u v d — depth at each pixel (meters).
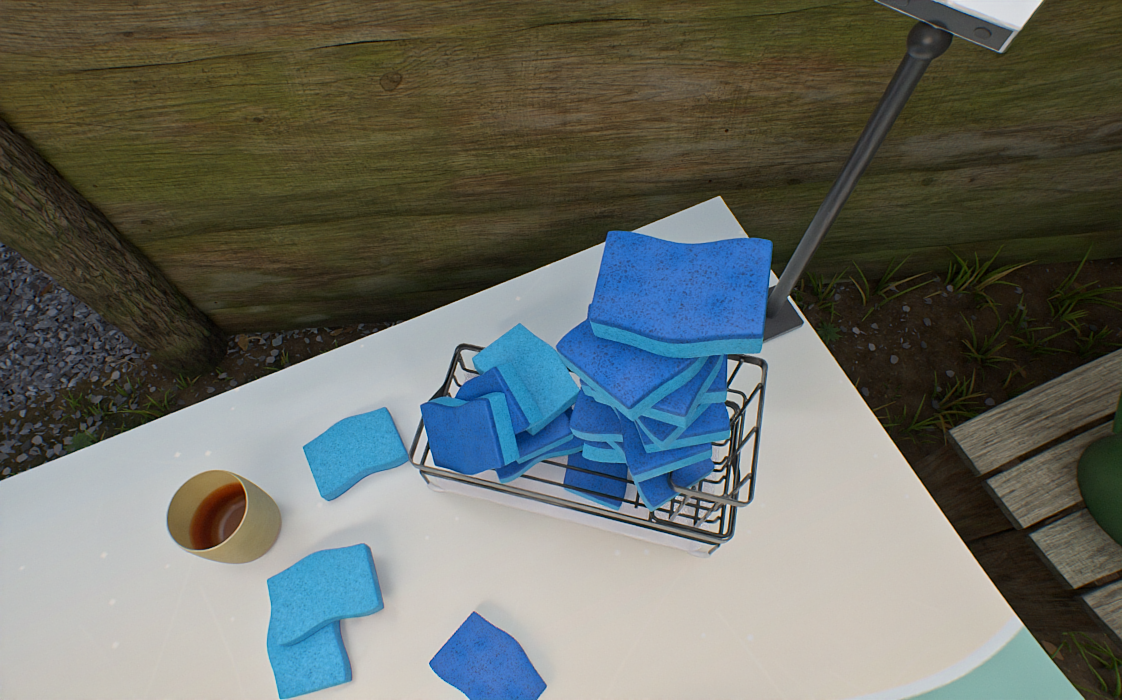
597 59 1.122
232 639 0.719
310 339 1.829
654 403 0.430
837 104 1.254
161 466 0.801
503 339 0.712
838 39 1.129
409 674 0.700
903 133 1.335
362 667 0.704
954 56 1.181
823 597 0.721
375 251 1.556
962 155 1.419
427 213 1.433
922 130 1.332
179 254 1.511
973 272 1.860
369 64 1.095
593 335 0.435
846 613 0.713
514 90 1.162
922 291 1.840
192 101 1.131
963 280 1.808
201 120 1.167
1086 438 1.234
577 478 0.731
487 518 0.764
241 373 1.791
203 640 0.719
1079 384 1.278
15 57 1.033
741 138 1.308
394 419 0.817
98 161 1.229
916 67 0.497
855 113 1.278
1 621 0.736
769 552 0.741
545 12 1.022
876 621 0.710
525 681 0.670
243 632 0.721
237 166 1.266
